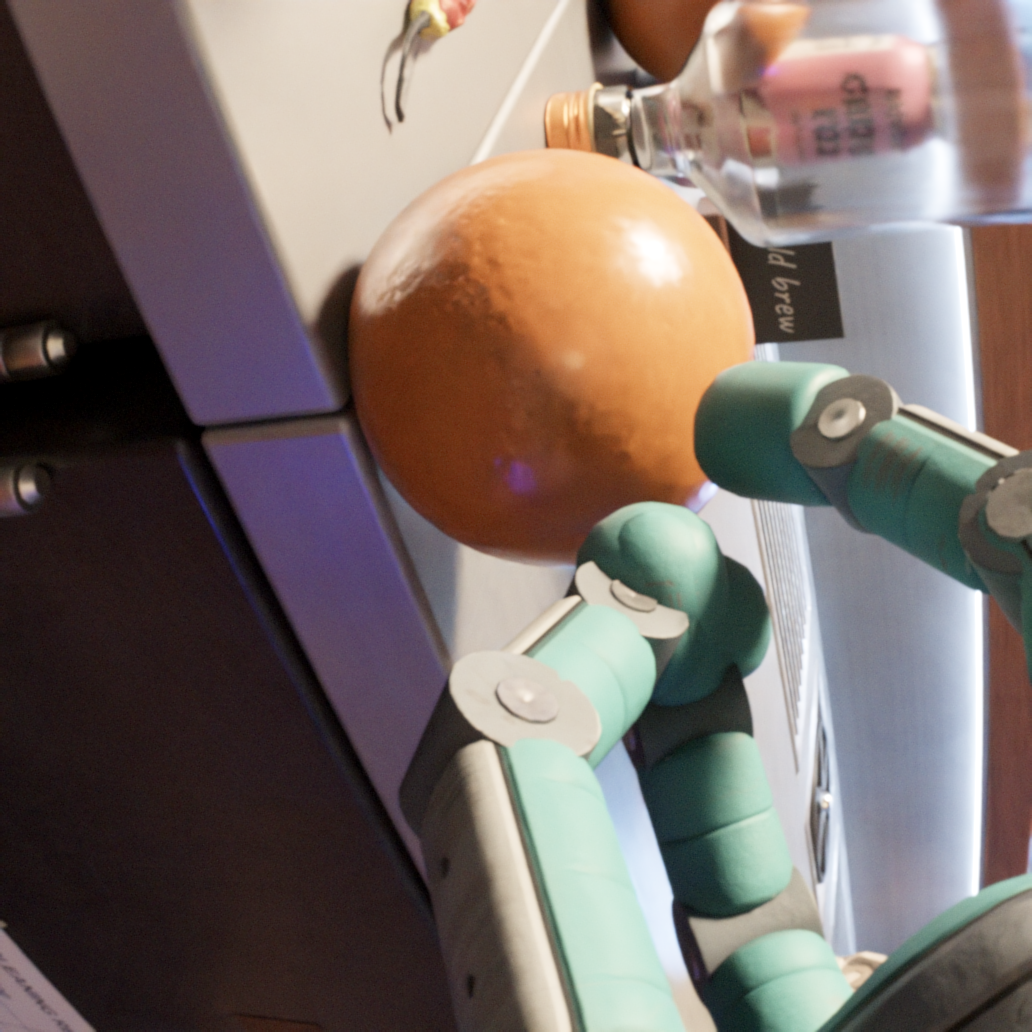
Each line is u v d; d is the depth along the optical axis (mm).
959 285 824
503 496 217
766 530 773
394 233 226
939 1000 84
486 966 114
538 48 377
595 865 122
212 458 254
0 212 265
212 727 323
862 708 1111
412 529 266
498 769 130
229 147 206
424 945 377
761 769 180
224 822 353
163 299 229
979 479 151
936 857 1235
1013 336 815
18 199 261
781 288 628
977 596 990
